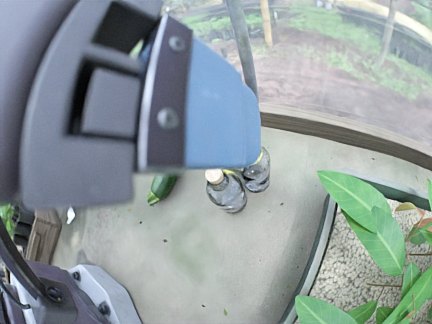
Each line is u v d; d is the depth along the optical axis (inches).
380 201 3.14
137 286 7.43
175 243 8.44
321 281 4.22
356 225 3.28
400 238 2.21
